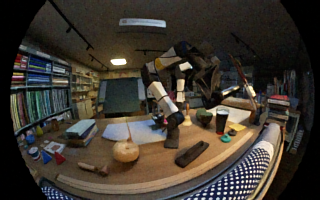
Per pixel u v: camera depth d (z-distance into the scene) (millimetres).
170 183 196
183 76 775
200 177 207
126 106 2005
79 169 180
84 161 233
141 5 909
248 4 407
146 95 2115
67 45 1241
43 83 763
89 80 3387
